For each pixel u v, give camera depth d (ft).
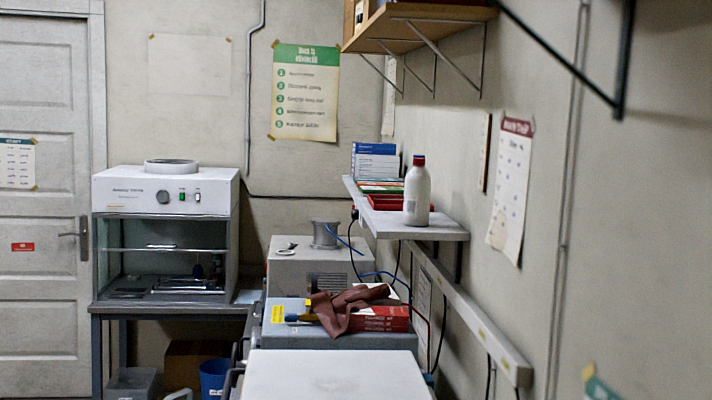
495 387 4.956
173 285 10.854
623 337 3.086
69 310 11.988
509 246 4.694
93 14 11.050
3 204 11.595
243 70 11.445
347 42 8.647
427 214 5.927
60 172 11.608
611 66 3.272
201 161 11.612
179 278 11.371
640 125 2.984
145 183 9.905
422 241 7.849
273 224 11.894
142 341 11.998
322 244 8.981
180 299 10.347
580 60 3.628
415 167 5.899
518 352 4.432
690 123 2.612
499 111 5.029
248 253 11.932
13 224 11.670
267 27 11.374
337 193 11.914
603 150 3.329
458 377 6.035
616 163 3.193
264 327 5.928
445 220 6.300
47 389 12.153
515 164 4.624
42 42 11.256
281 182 11.794
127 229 11.534
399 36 6.972
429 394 4.799
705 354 2.485
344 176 9.572
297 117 11.640
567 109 3.780
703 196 2.518
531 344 4.243
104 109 11.289
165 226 11.585
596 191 3.393
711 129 2.482
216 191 10.017
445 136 6.799
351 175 9.521
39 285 11.859
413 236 5.689
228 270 10.215
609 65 3.293
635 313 2.985
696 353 2.539
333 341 5.799
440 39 7.164
